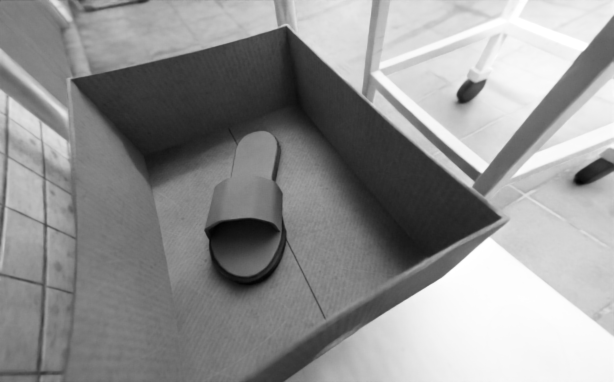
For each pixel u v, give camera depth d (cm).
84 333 16.9
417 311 27.3
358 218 33.0
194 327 27.1
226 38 113.6
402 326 26.6
